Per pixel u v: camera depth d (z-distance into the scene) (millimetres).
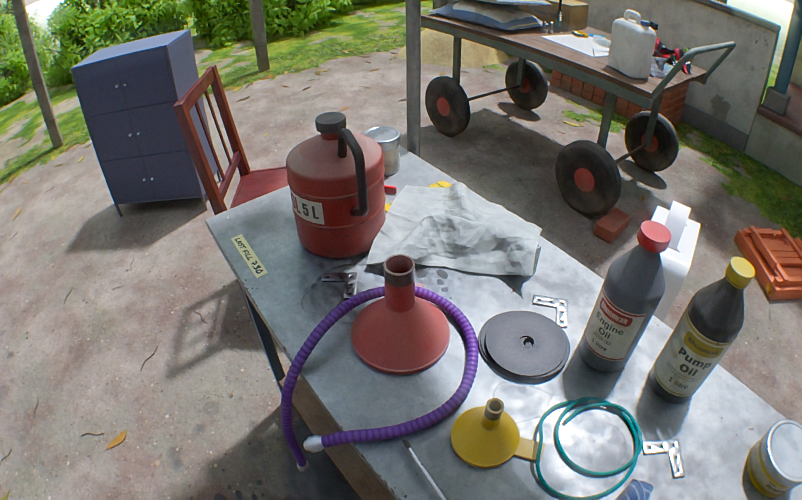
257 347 1568
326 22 5609
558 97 3409
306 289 763
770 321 1539
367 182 744
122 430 1247
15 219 2250
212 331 1619
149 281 1826
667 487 455
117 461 1152
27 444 1125
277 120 3080
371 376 627
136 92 1790
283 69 4025
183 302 1732
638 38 1562
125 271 1875
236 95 3547
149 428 1268
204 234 2084
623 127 2991
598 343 587
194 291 1783
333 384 616
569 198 2178
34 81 2649
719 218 2144
